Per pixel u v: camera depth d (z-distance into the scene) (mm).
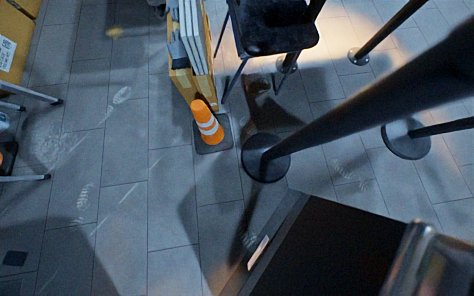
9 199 902
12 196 907
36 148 984
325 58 1214
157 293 797
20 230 861
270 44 677
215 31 1266
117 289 799
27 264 820
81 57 1174
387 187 960
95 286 800
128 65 1163
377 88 190
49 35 1224
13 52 1090
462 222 915
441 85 137
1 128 990
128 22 1274
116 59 1175
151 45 1216
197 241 863
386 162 1002
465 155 1025
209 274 823
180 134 1027
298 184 955
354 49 1236
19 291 789
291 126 1057
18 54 1116
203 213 902
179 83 772
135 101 1085
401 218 914
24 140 996
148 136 1019
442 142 1046
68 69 1144
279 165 952
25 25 1181
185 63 707
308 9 738
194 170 966
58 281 803
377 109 195
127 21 1277
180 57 717
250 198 928
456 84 129
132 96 1095
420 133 940
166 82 1130
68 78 1124
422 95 151
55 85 1107
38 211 888
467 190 965
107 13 1296
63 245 846
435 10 1377
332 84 1152
